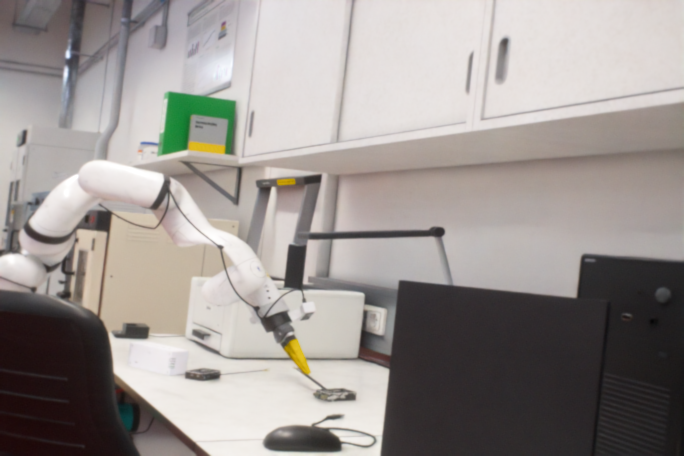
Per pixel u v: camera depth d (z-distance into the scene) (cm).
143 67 541.2
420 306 96.5
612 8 118.0
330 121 197.5
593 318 85.9
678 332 90.0
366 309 225.6
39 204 419.3
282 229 304.7
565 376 87.0
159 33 491.7
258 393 164.3
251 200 336.7
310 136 207.0
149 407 147.9
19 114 773.6
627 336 96.9
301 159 221.6
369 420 147.3
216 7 408.3
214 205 378.7
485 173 197.7
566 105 124.5
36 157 600.4
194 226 161.5
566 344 87.2
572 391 86.5
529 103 132.1
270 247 313.2
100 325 110.0
